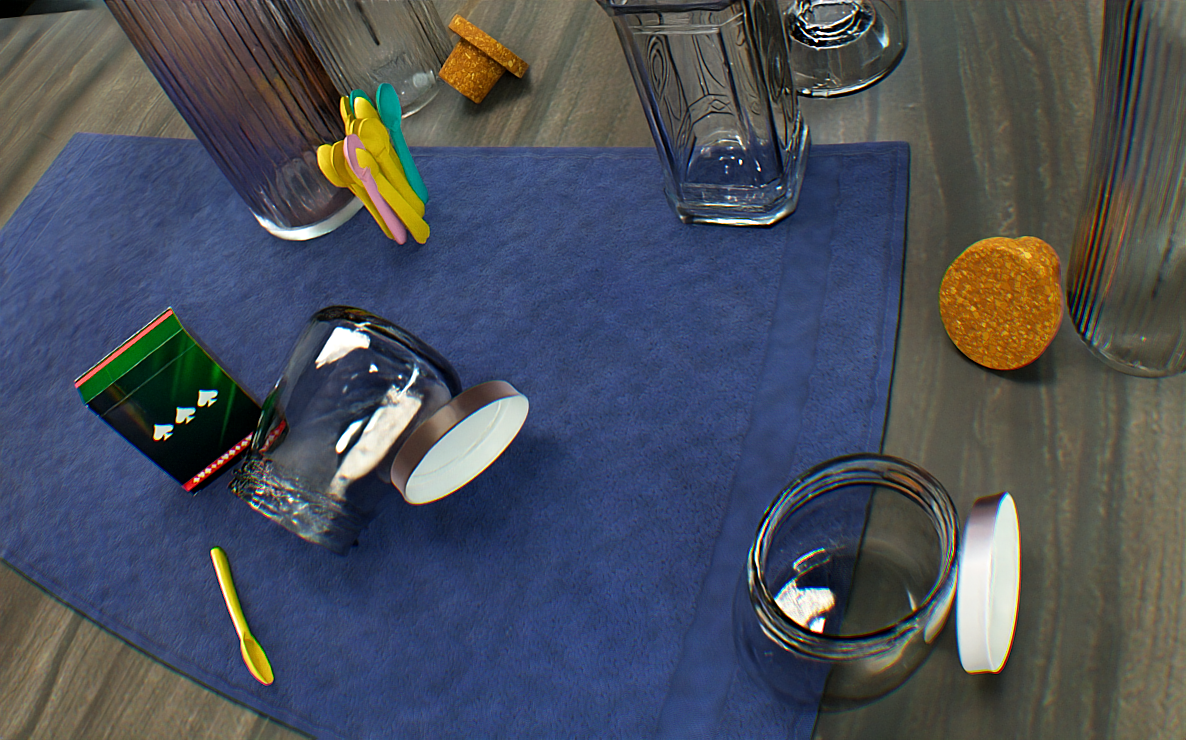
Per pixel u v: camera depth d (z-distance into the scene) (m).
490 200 0.507
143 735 0.295
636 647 0.276
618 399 0.375
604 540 0.321
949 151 0.408
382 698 0.289
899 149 0.419
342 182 0.470
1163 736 0.150
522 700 0.272
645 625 0.283
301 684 0.302
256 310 0.502
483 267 0.469
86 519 0.409
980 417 0.296
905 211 0.389
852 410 0.323
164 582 0.364
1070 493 0.250
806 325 0.365
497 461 0.371
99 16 0.941
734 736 0.231
